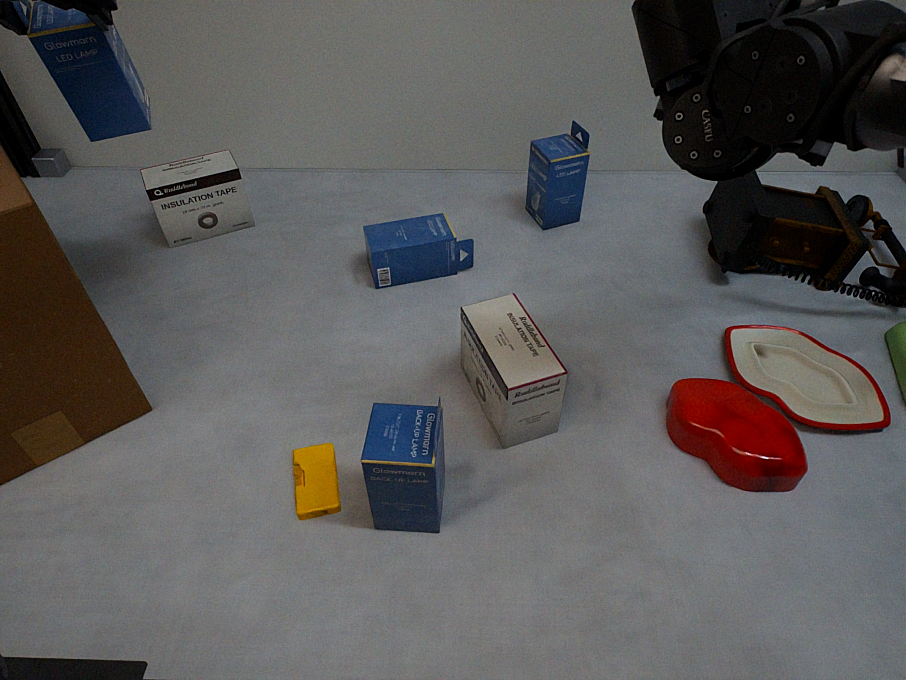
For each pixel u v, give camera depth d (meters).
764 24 0.338
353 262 0.913
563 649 0.531
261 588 0.572
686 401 0.665
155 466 0.668
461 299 0.852
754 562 0.583
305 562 0.589
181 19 0.936
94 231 0.977
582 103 1.003
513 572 0.579
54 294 0.577
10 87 1.022
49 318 0.586
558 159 0.882
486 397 0.684
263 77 0.993
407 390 0.738
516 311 0.684
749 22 0.356
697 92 0.384
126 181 1.082
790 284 0.864
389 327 0.814
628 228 0.963
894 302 0.781
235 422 0.708
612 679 0.514
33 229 0.536
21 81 1.014
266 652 0.533
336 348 0.789
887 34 0.271
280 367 0.767
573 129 0.918
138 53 0.975
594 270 0.892
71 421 0.662
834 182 1.047
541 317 0.824
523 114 1.019
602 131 1.035
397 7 0.913
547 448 0.677
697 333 0.798
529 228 0.967
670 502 0.628
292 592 0.569
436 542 0.601
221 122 1.050
